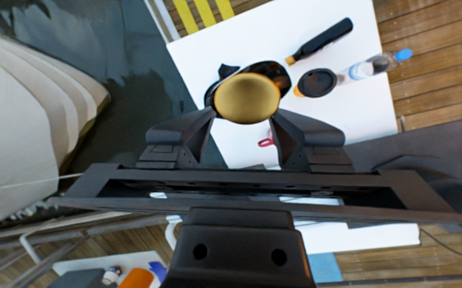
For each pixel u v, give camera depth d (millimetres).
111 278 1078
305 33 379
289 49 393
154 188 86
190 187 86
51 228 1671
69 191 63
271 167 460
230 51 410
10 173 867
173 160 71
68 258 1754
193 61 428
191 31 923
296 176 63
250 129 467
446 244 1151
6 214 1316
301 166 75
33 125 752
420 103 900
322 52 387
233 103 69
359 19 359
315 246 570
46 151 967
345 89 405
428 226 1125
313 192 72
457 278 1226
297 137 79
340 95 411
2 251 1863
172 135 76
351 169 64
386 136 386
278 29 383
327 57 389
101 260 1177
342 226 531
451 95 871
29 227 1833
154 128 80
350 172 63
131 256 1122
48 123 812
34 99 682
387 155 399
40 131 811
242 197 478
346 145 403
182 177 66
